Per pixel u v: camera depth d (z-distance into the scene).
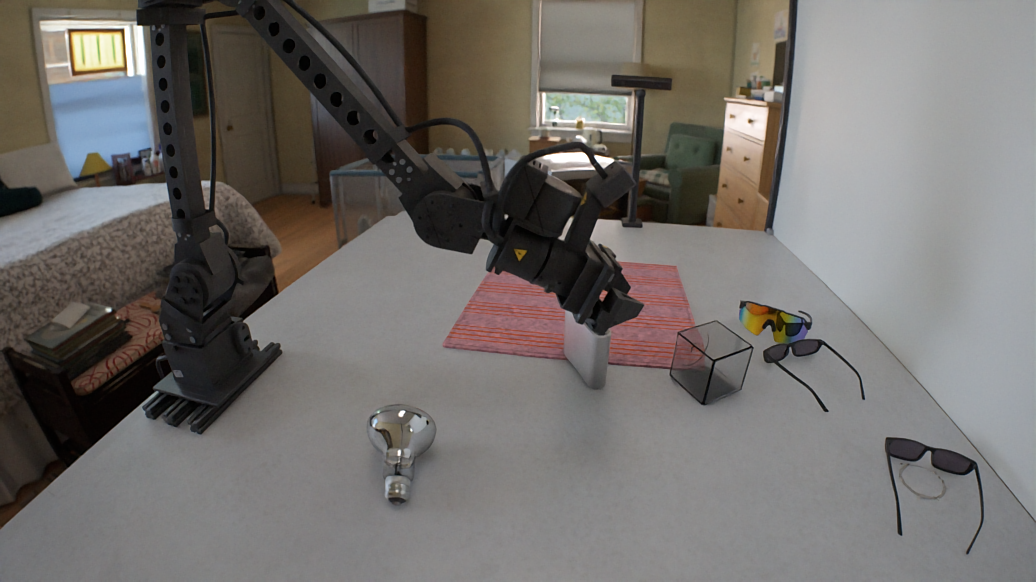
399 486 0.442
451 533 0.419
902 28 0.643
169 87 0.427
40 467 1.172
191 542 0.362
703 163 3.976
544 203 0.461
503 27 4.373
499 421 0.580
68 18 2.333
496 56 4.504
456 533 0.419
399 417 0.473
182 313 0.515
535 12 4.249
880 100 0.748
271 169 5.288
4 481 1.018
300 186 5.436
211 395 0.547
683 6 3.999
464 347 0.736
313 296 0.903
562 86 4.540
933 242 0.609
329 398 0.606
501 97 4.667
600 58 4.370
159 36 0.414
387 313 0.844
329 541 0.395
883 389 0.614
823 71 0.981
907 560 0.342
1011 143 0.428
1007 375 0.430
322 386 0.630
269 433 0.529
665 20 4.088
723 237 1.306
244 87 4.567
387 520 0.428
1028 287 0.406
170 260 1.860
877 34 0.728
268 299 1.960
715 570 0.372
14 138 2.129
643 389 0.645
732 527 0.417
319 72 0.424
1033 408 0.378
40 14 2.087
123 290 1.589
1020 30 0.382
